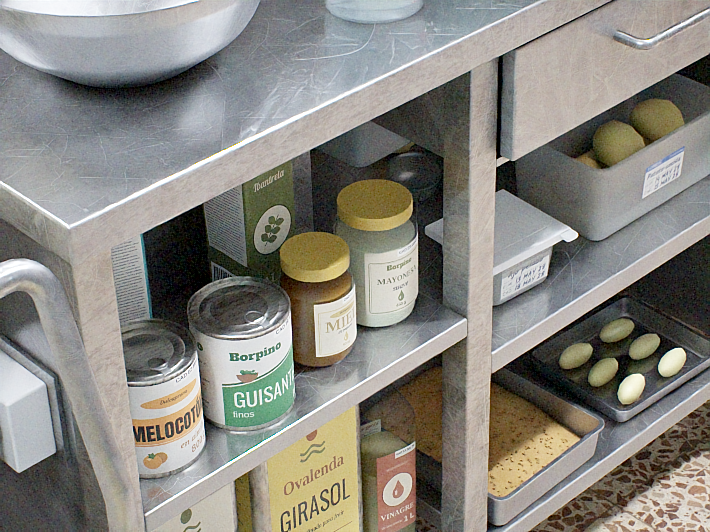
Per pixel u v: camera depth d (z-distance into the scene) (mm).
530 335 1982
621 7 1809
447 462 2023
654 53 1888
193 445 1684
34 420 1614
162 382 1617
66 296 1472
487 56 1675
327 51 1623
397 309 1853
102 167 1460
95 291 1470
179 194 1457
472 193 1792
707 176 2239
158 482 1672
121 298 1717
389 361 1820
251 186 1784
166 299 1922
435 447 2215
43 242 1427
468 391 1939
